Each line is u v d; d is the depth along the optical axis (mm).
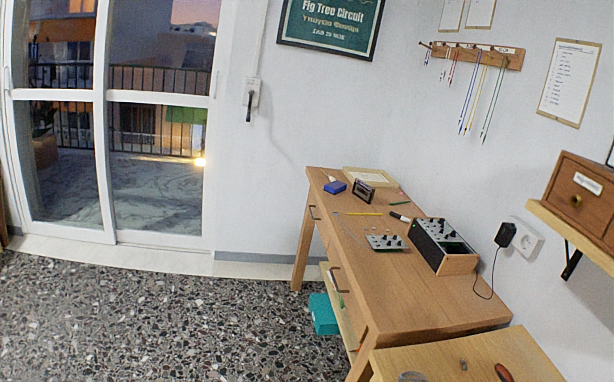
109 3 1169
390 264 891
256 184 1717
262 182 1718
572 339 554
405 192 1473
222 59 1455
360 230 1044
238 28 1339
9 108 1228
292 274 1767
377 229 1072
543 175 722
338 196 1263
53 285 1308
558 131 674
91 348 1084
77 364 986
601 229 334
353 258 888
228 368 1216
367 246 960
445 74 1198
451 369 562
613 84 498
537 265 712
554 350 597
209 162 1683
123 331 1228
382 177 1556
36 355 928
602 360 456
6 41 1065
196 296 1565
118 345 1151
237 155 1622
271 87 1498
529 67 765
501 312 750
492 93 930
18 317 1043
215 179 1679
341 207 1177
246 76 1431
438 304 755
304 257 1669
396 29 1466
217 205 1729
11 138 1301
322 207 1175
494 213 902
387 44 1496
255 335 1421
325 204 1174
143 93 1444
